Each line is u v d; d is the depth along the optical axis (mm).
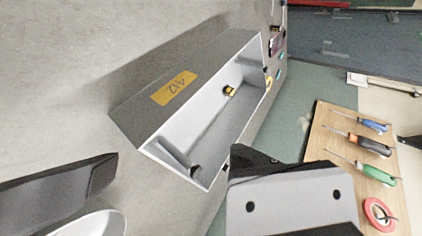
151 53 174
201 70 185
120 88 154
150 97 157
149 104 150
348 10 1469
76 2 117
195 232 333
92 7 125
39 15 104
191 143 259
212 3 240
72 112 127
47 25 107
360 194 388
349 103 621
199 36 230
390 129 505
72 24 117
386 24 1176
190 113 243
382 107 586
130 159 177
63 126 124
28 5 99
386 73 766
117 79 150
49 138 119
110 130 154
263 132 575
